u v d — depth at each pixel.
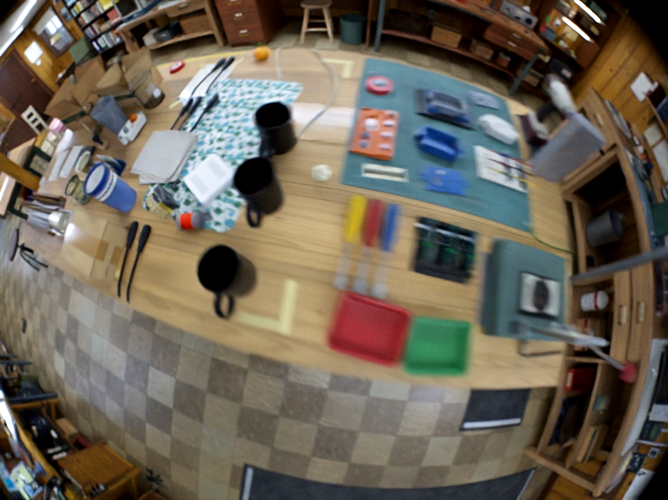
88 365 1.289
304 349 0.450
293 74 0.617
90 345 1.327
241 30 1.724
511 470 0.984
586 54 0.810
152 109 0.629
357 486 1.081
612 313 0.903
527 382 0.400
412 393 1.215
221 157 0.551
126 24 1.365
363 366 0.438
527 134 0.540
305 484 1.094
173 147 0.559
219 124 0.579
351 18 1.710
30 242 0.556
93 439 1.124
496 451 1.054
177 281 0.489
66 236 0.442
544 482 0.866
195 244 0.506
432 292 0.463
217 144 0.562
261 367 1.285
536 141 0.522
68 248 0.435
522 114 0.572
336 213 0.507
